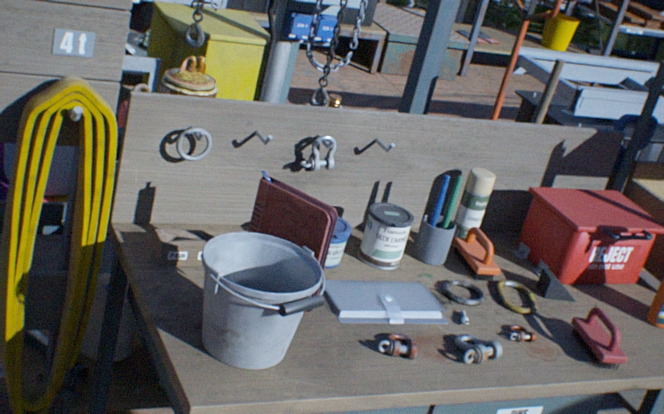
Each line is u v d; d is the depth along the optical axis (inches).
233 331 68.44
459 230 96.01
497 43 290.66
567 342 84.68
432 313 83.32
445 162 95.78
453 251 95.75
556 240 94.13
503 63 308.39
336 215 75.22
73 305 80.94
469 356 78.06
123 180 83.48
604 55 299.58
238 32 176.96
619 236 91.52
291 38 153.97
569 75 207.00
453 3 102.45
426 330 80.96
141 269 79.17
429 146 94.12
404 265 90.62
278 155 88.16
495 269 90.67
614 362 81.34
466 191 94.78
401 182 94.89
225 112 84.11
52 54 73.84
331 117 88.39
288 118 86.75
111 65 76.00
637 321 91.39
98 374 90.81
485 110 258.89
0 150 95.97
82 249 78.92
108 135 75.32
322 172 90.84
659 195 109.51
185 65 104.62
